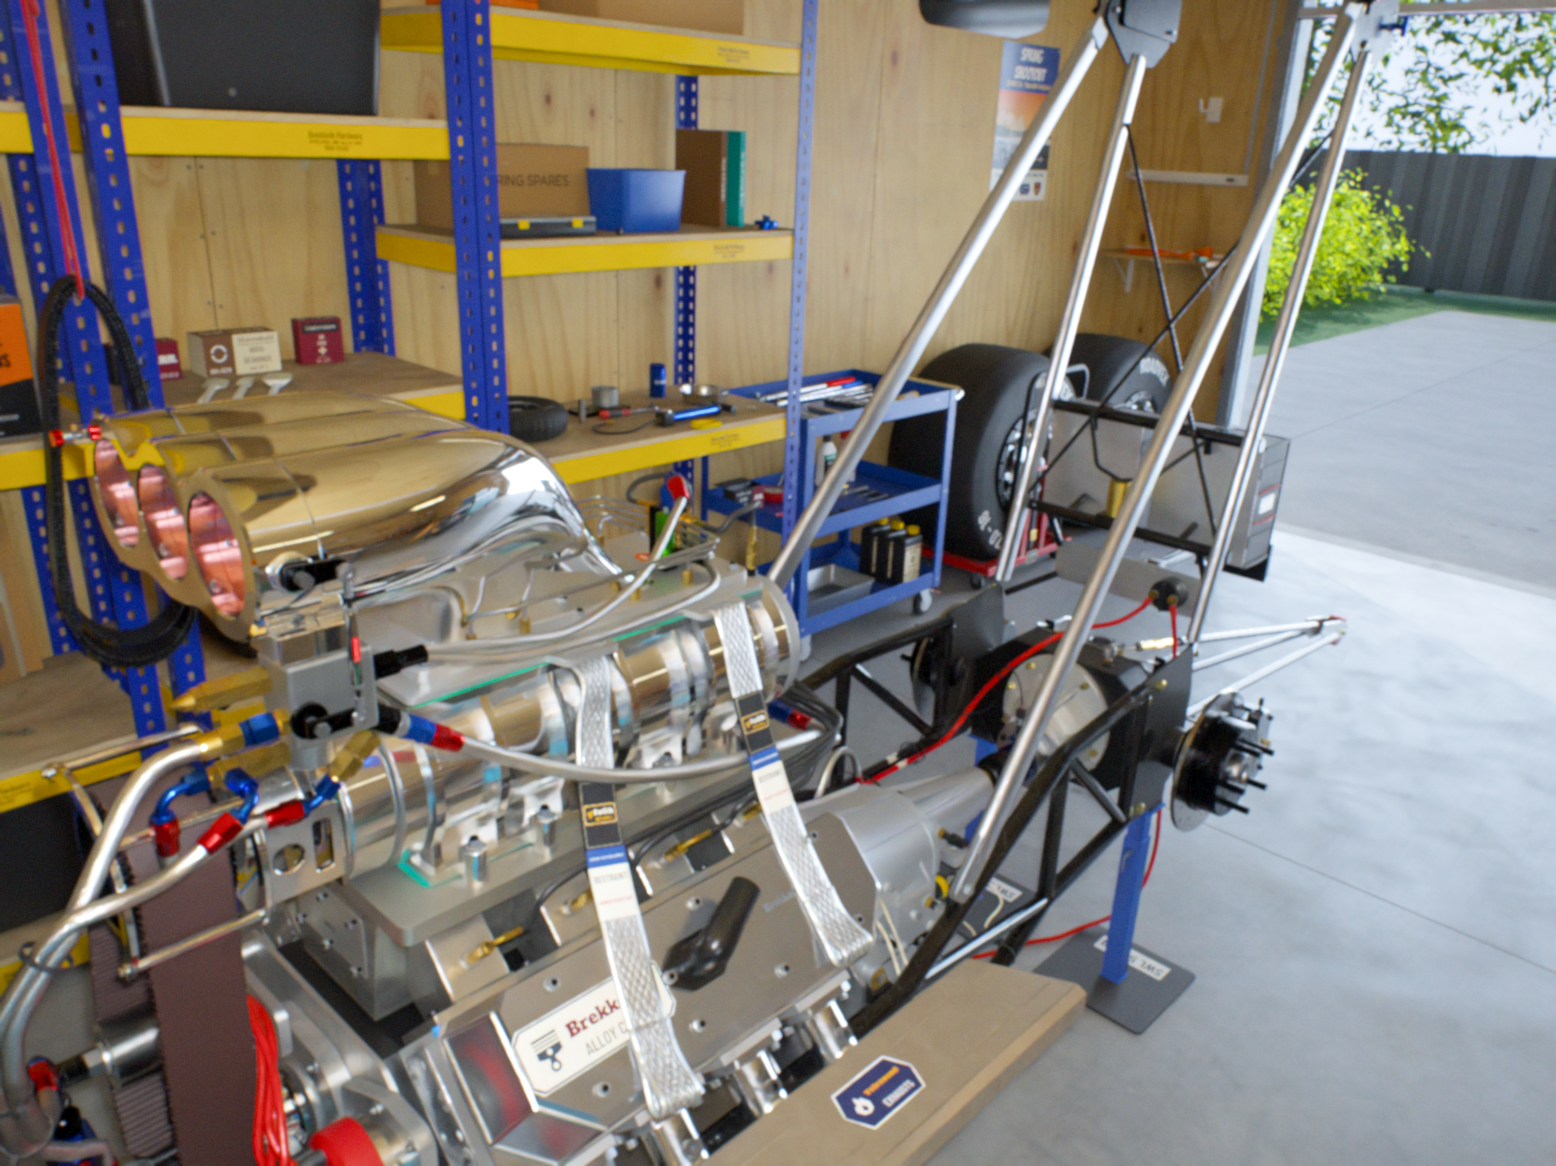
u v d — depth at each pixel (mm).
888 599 4181
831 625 3977
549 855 1240
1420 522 5839
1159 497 2407
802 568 3775
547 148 2986
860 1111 1188
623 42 2737
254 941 1369
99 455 1120
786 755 1482
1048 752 2340
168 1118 1303
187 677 2397
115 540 1131
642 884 1372
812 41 3157
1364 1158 2111
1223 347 5484
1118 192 5566
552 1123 1095
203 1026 1066
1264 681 4003
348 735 1104
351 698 999
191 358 2675
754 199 3902
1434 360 10616
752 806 1453
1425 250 15986
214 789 1063
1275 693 3918
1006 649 2474
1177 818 2222
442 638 1201
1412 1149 2134
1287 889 2874
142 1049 1199
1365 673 4099
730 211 3350
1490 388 9405
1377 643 4358
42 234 2436
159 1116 1295
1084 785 2039
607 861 1219
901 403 3920
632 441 3100
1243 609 4627
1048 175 5106
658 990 1184
